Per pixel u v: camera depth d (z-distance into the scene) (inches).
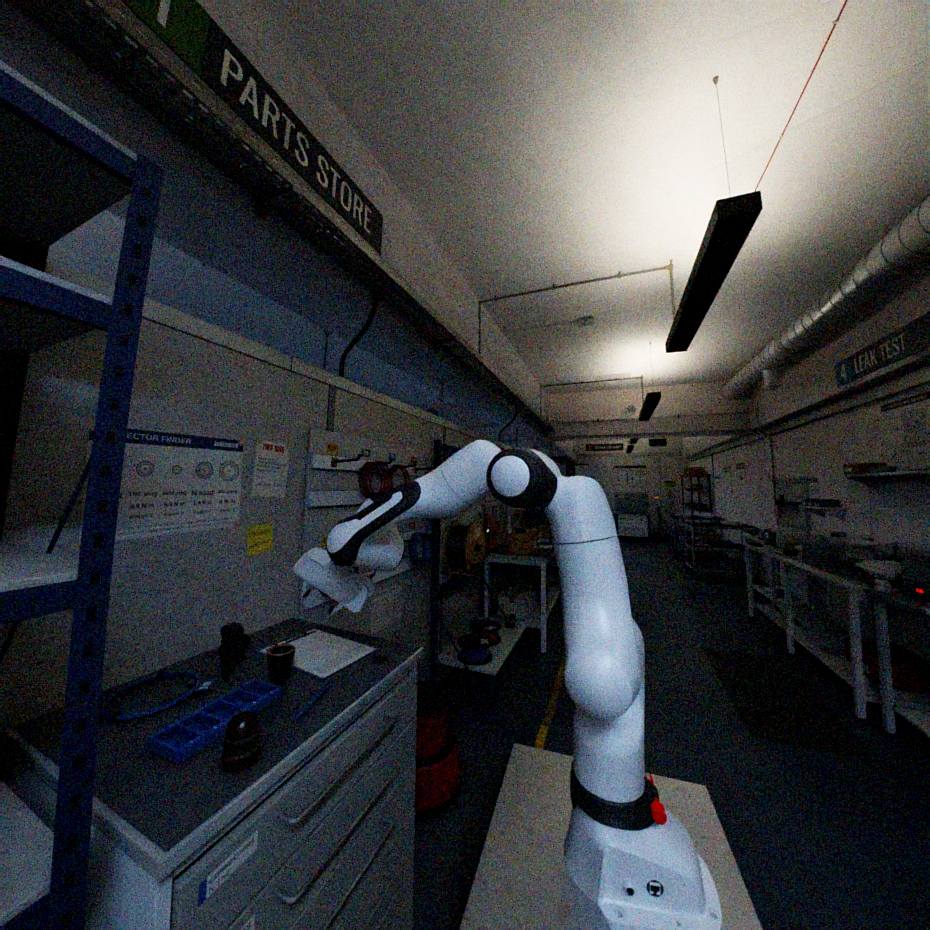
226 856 21.21
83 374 33.40
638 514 377.88
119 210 41.47
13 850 17.87
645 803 20.12
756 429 197.87
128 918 18.91
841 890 46.72
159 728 28.04
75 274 32.80
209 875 20.20
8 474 27.12
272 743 27.00
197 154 37.47
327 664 39.47
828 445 136.59
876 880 47.78
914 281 86.99
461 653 96.04
